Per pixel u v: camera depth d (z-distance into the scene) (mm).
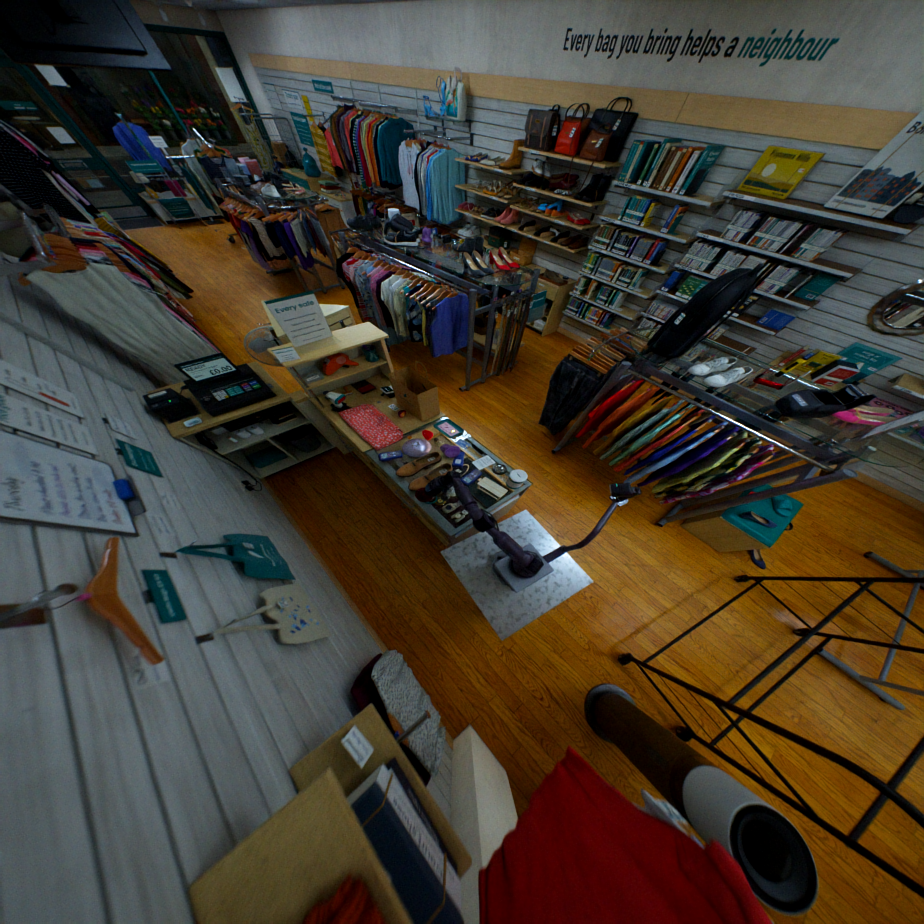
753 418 1567
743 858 799
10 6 999
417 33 2862
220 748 618
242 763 630
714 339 2670
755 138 1894
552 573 1360
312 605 1340
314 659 1112
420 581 2003
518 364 3570
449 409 3032
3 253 1663
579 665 1763
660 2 1817
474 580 1323
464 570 1347
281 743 739
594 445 2839
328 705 983
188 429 1631
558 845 597
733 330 2656
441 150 3128
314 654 1138
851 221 1727
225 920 420
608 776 1487
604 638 1856
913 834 1423
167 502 1120
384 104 3316
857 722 1670
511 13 2311
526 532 1476
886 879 1336
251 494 1913
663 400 1654
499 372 3354
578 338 3900
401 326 2761
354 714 1054
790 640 1906
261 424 2069
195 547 993
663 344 1572
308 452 2486
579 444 2836
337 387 1892
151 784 492
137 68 1237
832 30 1521
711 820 871
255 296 4224
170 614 757
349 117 3618
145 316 1688
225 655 805
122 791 459
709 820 876
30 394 960
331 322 1722
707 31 1771
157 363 1915
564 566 1383
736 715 1660
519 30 2343
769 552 2267
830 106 1645
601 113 2269
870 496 2645
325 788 501
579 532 2283
